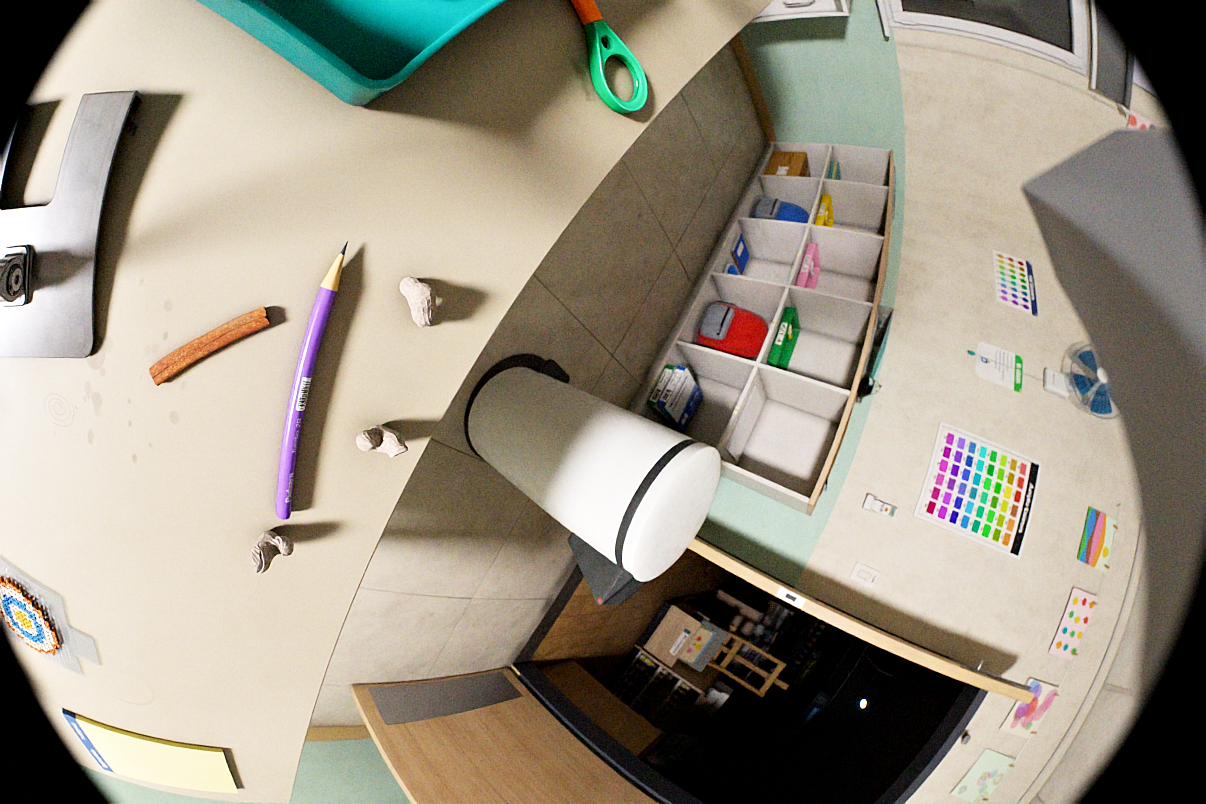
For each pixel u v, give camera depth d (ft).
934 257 4.525
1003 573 2.294
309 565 0.607
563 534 5.395
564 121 0.748
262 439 0.496
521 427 3.000
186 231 0.294
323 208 0.472
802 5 2.653
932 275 4.470
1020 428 2.816
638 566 2.241
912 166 4.650
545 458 2.737
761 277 6.440
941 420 3.729
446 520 3.746
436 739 3.015
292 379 0.522
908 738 4.355
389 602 3.401
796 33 3.751
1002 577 2.281
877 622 3.180
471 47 0.516
